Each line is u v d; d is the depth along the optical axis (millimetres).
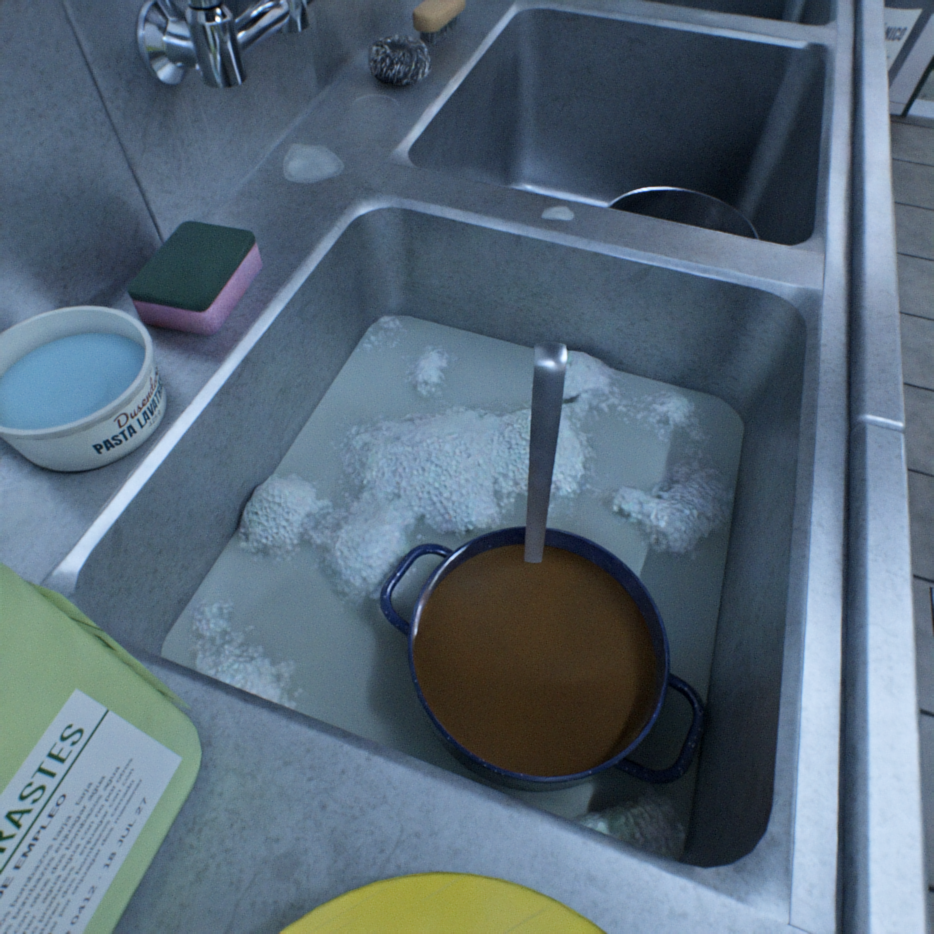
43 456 402
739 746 386
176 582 492
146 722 254
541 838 304
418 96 726
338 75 734
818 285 543
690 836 421
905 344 1807
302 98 681
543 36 919
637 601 493
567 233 581
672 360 637
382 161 646
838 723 336
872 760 315
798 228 668
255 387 521
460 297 669
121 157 484
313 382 616
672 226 589
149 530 444
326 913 263
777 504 457
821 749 329
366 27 761
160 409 440
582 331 648
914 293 1935
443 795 314
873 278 531
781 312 550
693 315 591
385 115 700
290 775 318
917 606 1348
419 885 269
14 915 207
